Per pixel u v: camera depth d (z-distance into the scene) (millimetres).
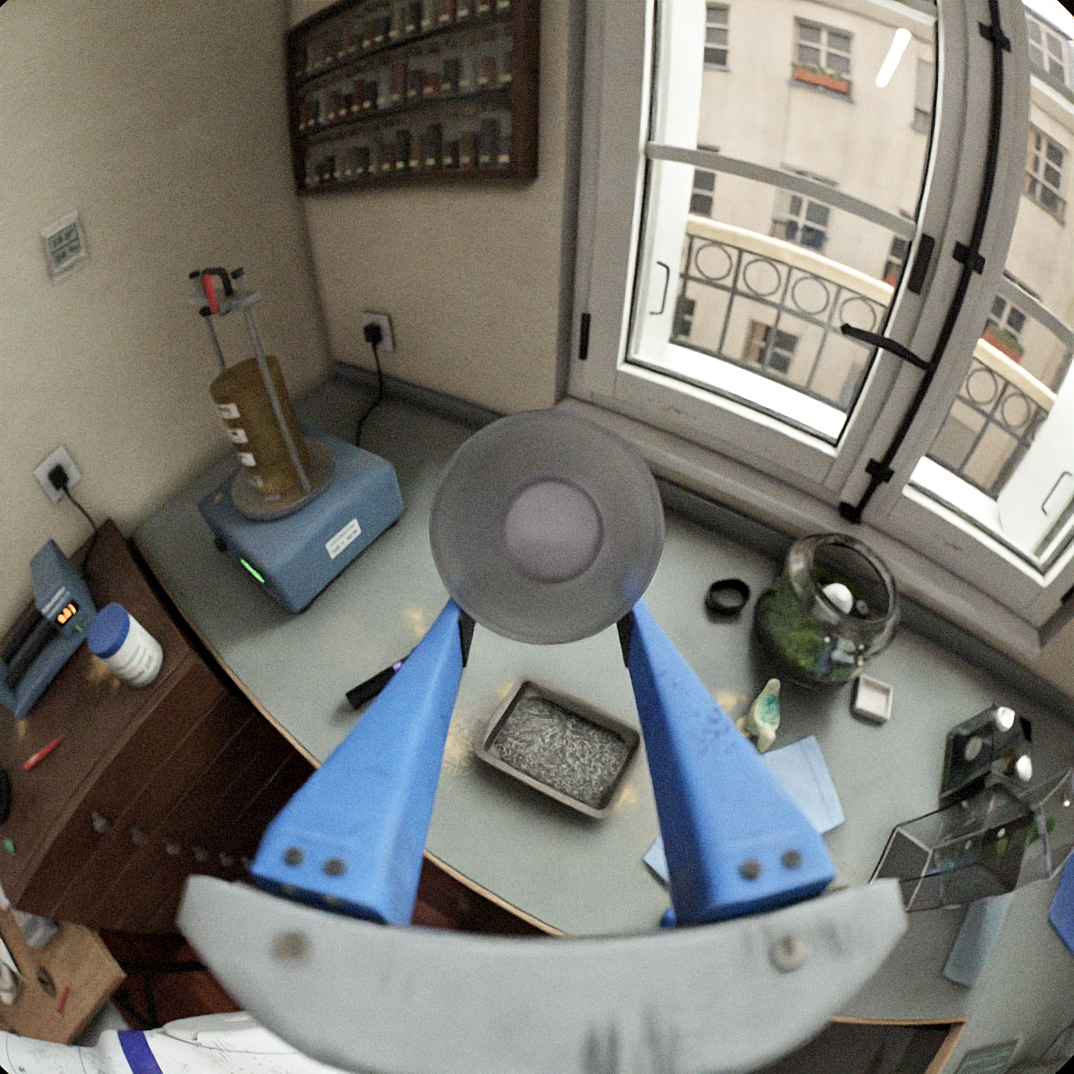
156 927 446
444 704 122
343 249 786
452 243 662
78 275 403
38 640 406
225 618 605
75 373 489
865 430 516
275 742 699
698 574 678
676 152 427
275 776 726
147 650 450
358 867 63
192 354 715
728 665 576
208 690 526
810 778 457
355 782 82
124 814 396
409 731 98
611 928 360
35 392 421
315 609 626
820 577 596
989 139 146
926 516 519
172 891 495
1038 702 447
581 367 759
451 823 443
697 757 88
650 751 111
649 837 431
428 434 900
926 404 424
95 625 402
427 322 814
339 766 86
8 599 455
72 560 588
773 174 382
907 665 551
